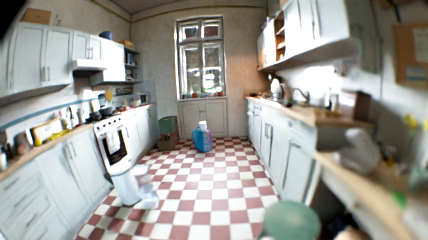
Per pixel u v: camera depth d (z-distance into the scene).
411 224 0.174
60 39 0.579
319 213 1.001
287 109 1.032
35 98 0.612
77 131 0.980
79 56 0.961
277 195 1.506
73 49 0.823
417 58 0.223
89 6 0.871
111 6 1.338
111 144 1.490
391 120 0.557
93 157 1.251
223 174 1.949
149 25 2.230
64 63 0.771
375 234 0.300
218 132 3.312
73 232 0.809
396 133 0.527
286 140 1.169
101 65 1.316
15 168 0.282
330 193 0.918
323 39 0.733
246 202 1.441
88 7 0.864
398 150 0.518
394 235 0.201
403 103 0.434
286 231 0.607
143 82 2.770
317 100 1.429
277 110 1.218
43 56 0.453
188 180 1.834
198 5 2.135
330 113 0.742
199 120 3.183
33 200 0.424
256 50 2.631
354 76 0.818
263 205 1.386
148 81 2.774
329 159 0.634
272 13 2.069
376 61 0.485
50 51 0.518
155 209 1.340
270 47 1.828
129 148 2.026
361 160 0.579
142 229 1.089
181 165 2.208
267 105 1.488
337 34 0.583
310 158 0.814
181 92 3.053
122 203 1.360
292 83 1.976
